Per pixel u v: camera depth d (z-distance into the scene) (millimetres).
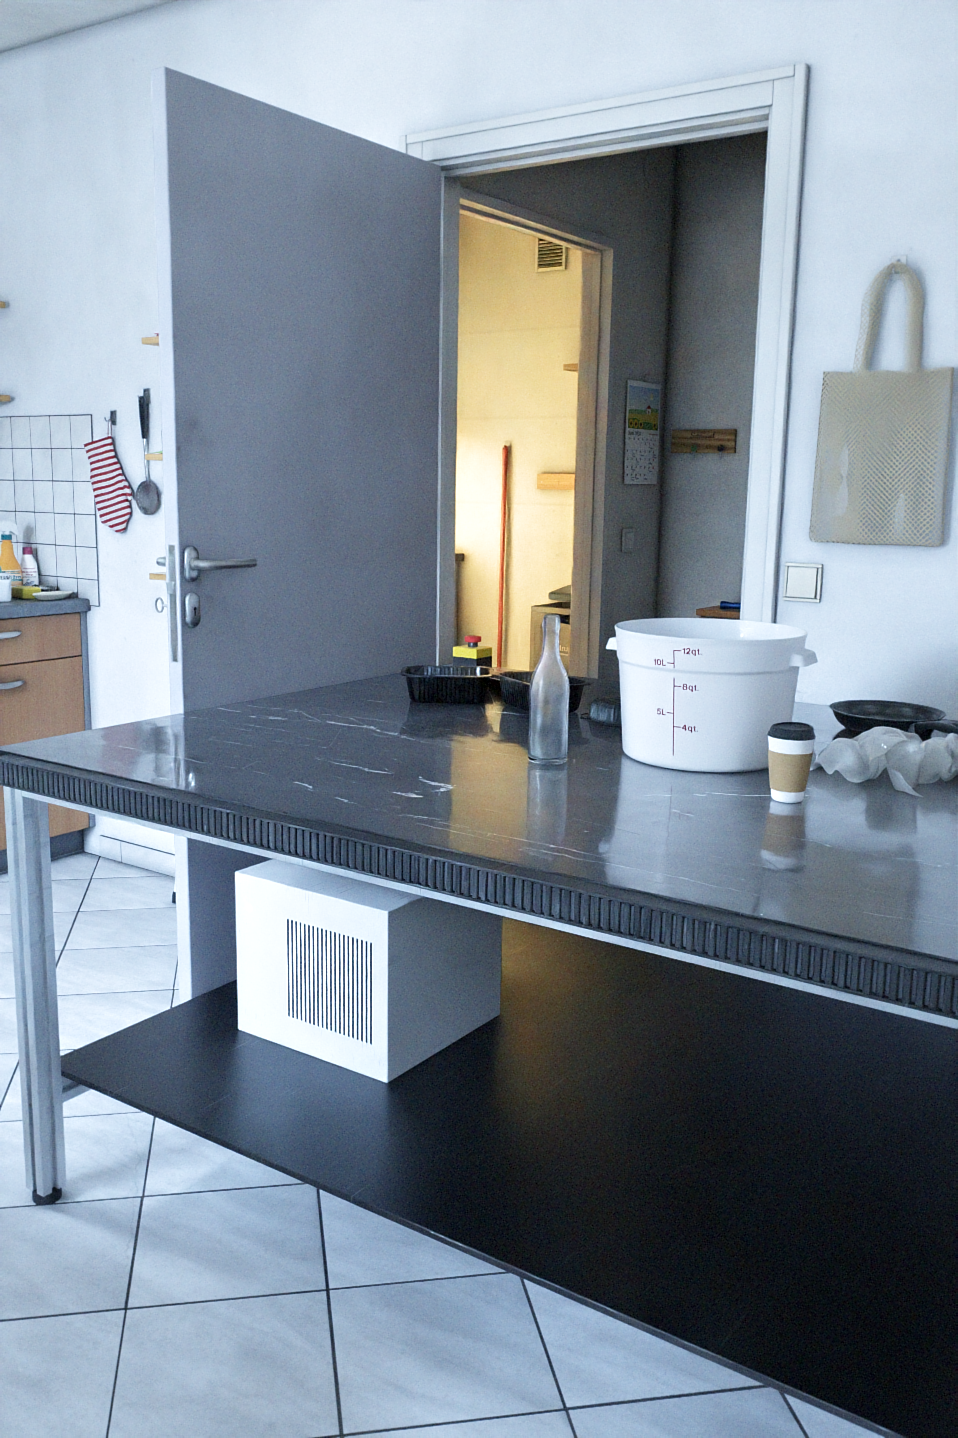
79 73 3667
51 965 2103
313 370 2708
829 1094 2108
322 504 2784
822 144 2482
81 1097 2538
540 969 2629
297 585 2750
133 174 3600
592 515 4113
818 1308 1558
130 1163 2297
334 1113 2017
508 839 1554
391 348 2913
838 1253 1670
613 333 4006
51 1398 1710
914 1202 1793
